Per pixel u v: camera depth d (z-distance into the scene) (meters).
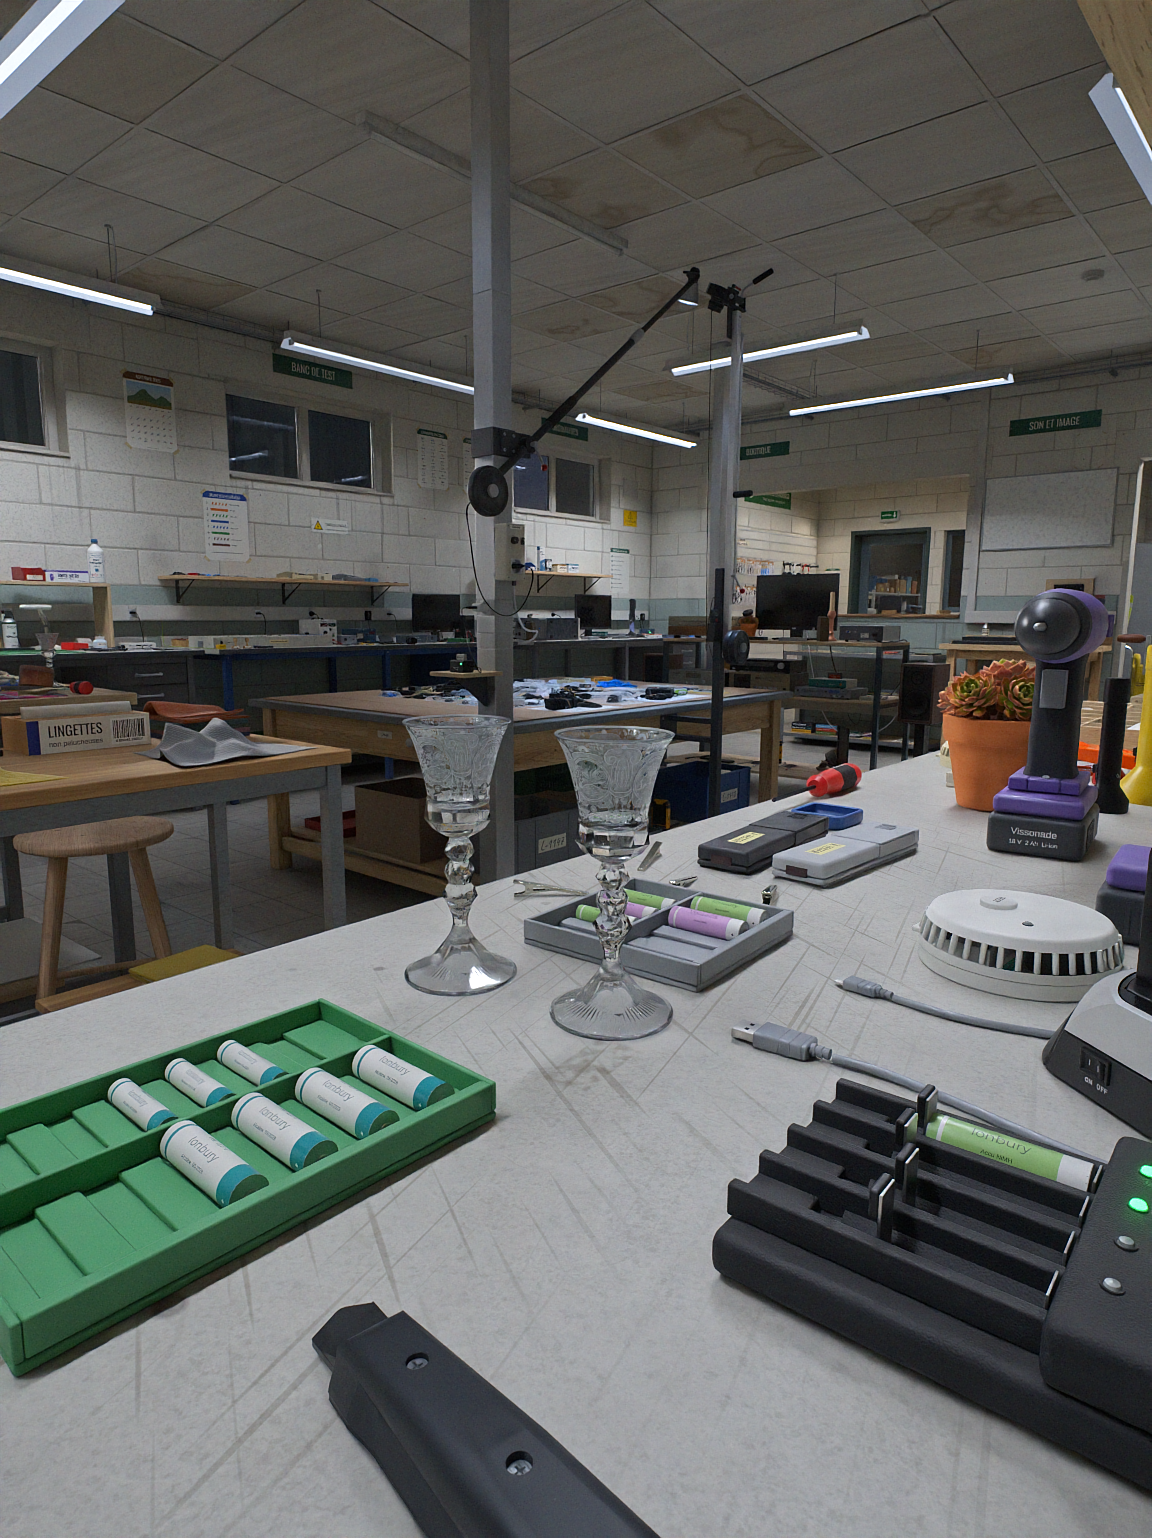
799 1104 0.383
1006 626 7.176
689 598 9.032
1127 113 2.797
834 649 8.116
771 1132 0.363
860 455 7.760
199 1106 0.372
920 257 4.715
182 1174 0.327
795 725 8.101
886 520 11.226
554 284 5.125
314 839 3.939
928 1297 0.249
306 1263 0.288
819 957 0.549
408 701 3.802
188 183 3.941
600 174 3.843
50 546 5.119
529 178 3.876
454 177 3.722
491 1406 0.208
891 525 11.254
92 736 1.713
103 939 3.163
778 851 0.763
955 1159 0.303
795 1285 0.263
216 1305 0.271
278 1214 0.299
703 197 4.044
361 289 5.217
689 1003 0.483
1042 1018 0.467
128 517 5.417
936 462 7.368
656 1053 0.428
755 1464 0.221
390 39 2.947
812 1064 0.418
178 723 1.817
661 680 6.394
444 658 6.769
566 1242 0.298
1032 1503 0.211
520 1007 0.477
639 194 4.024
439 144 3.603
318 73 3.134
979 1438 0.228
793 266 4.845
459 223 4.330
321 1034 0.430
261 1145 0.337
